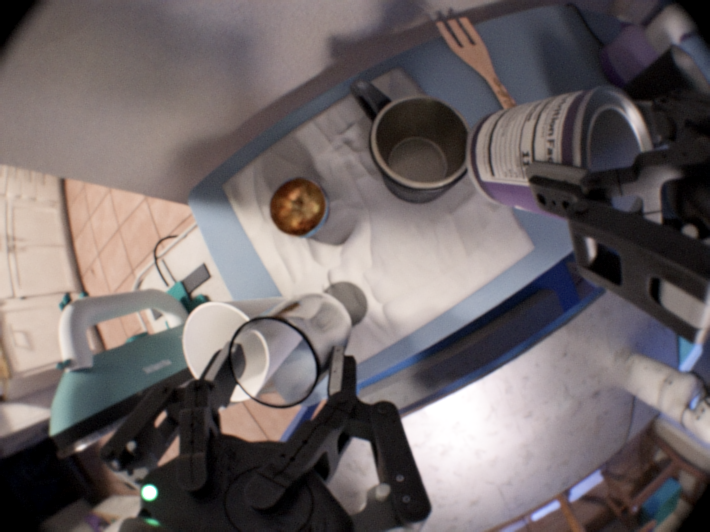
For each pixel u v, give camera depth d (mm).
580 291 1118
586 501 1074
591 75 298
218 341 284
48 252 1258
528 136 124
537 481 475
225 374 142
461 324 341
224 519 64
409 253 346
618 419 443
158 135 315
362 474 532
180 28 191
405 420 518
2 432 531
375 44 382
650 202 61
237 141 448
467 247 336
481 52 319
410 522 67
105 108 211
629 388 411
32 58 81
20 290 924
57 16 71
